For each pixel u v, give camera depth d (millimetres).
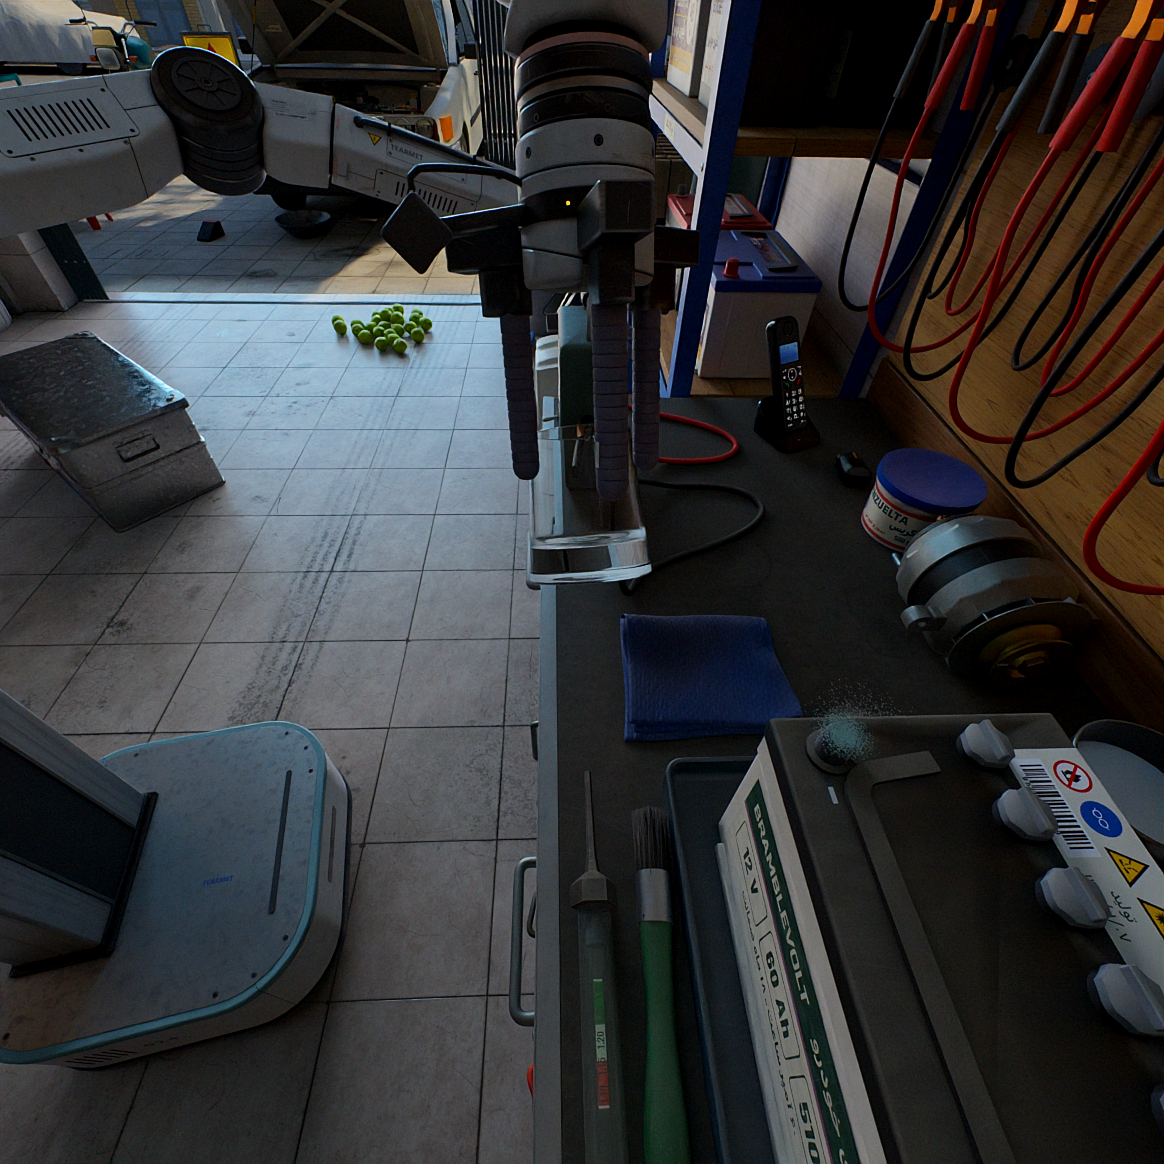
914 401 817
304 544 1899
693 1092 346
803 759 315
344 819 1173
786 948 315
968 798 301
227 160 644
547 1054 357
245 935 899
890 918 254
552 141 246
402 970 1086
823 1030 272
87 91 569
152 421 1822
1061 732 329
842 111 771
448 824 1276
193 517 1983
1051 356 554
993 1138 204
